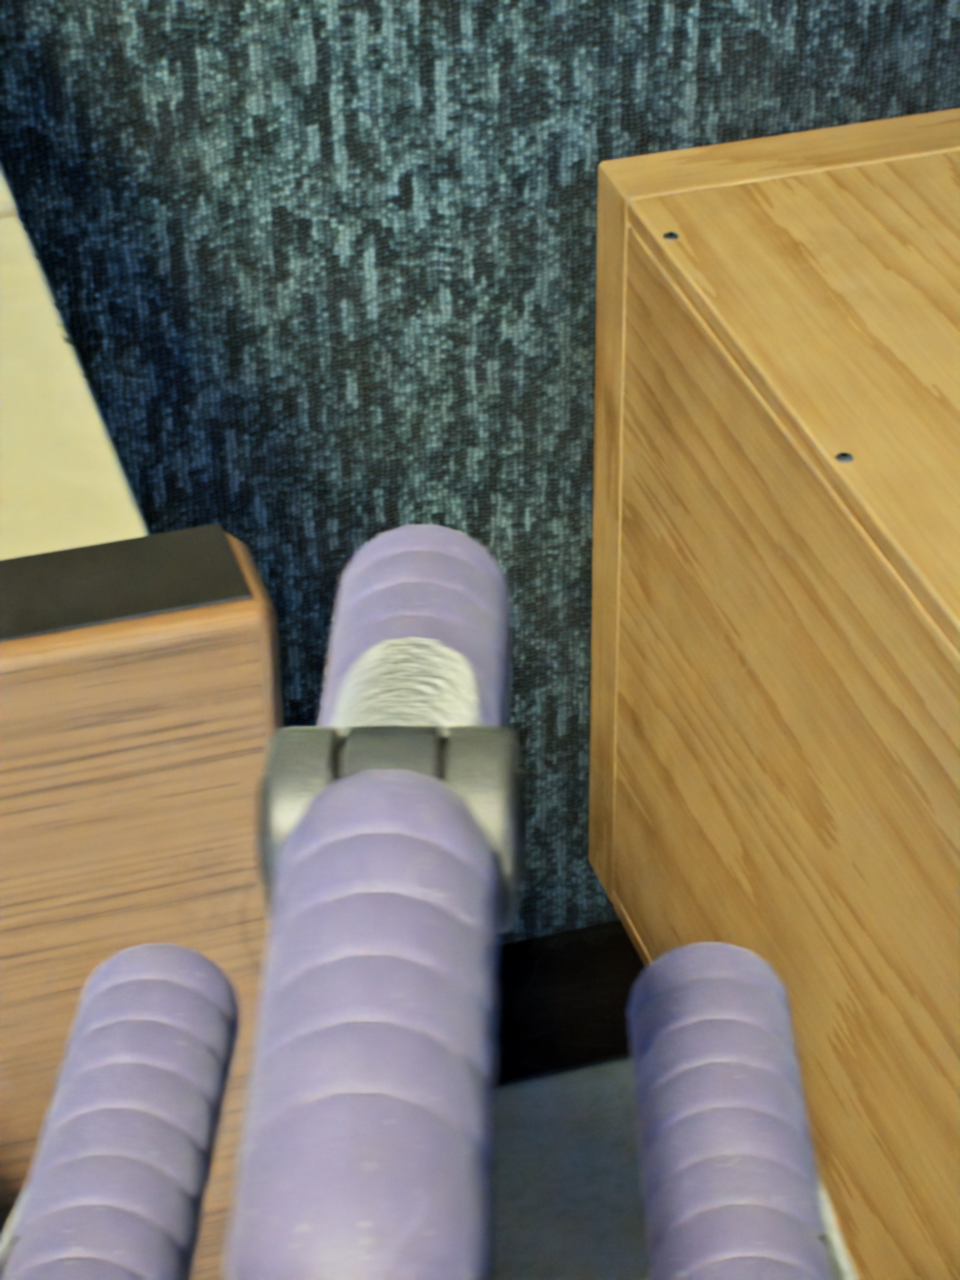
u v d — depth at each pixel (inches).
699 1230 8.75
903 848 43.73
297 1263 5.95
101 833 19.82
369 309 52.35
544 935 62.42
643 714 55.54
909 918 44.04
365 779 7.27
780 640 47.27
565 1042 59.67
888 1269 47.99
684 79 51.61
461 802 7.31
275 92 49.42
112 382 51.65
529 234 52.45
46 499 21.36
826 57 52.22
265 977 6.85
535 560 56.65
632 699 56.07
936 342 46.58
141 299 50.89
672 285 49.30
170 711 19.41
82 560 19.60
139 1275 8.65
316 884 6.94
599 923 62.70
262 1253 5.99
